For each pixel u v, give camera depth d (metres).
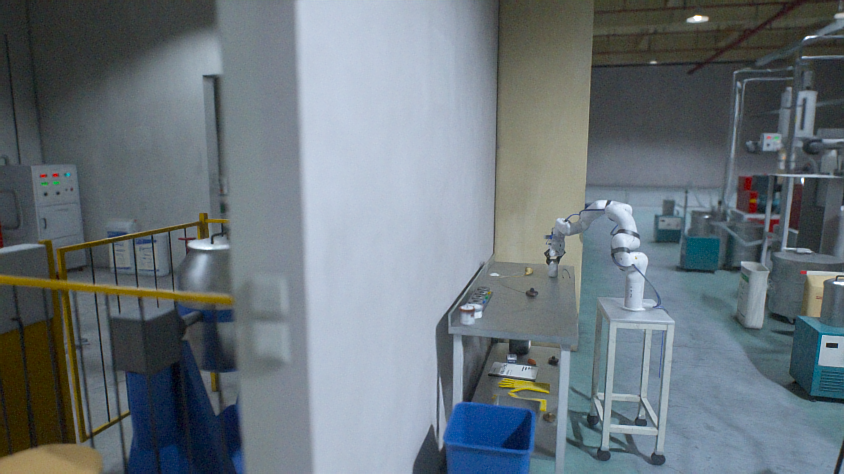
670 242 9.537
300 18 1.114
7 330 2.150
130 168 6.985
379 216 1.648
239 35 1.146
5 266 2.131
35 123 7.231
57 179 6.724
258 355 1.255
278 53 1.129
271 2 1.114
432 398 2.464
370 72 1.520
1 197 6.584
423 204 2.154
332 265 1.327
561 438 2.368
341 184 1.359
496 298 2.863
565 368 2.312
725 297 5.930
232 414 2.962
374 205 1.601
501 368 3.390
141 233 2.892
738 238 6.926
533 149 4.157
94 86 6.934
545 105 4.080
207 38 6.378
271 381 1.268
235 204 1.216
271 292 1.215
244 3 1.131
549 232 4.226
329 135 1.277
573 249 4.197
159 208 6.961
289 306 1.221
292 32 1.113
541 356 3.612
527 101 4.111
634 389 3.634
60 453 1.704
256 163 1.185
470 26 2.972
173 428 2.058
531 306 2.716
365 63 1.480
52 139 7.264
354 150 1.432
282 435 1.284
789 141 6.707
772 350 4.337
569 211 4.159
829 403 3.408
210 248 2.312
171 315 2.006
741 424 3.155
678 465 2.744
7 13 6.777
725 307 5.548
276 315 1.234
